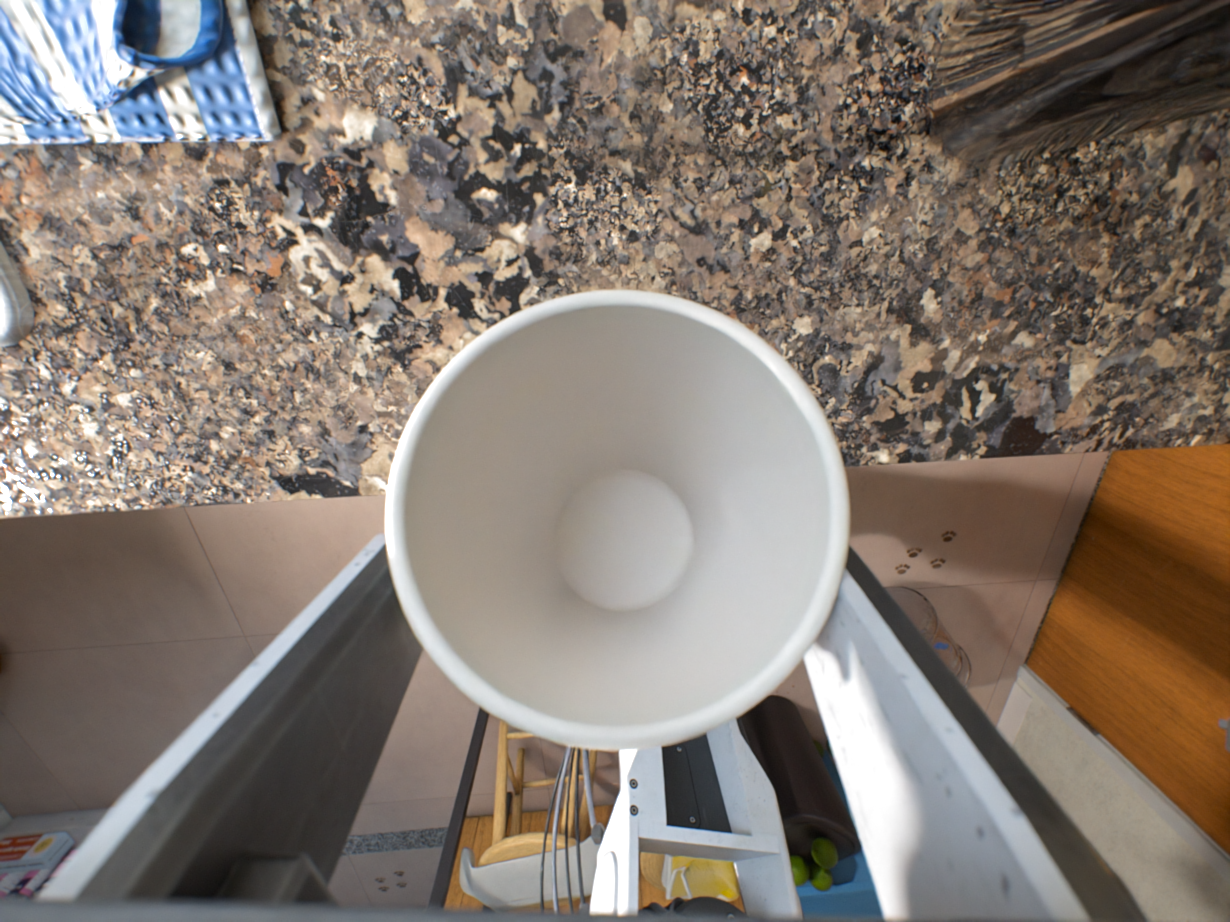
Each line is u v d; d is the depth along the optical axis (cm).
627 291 9.0
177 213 20.7
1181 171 22.4
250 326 22.7
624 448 15.2
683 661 9.7
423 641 7.6
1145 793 125.7
